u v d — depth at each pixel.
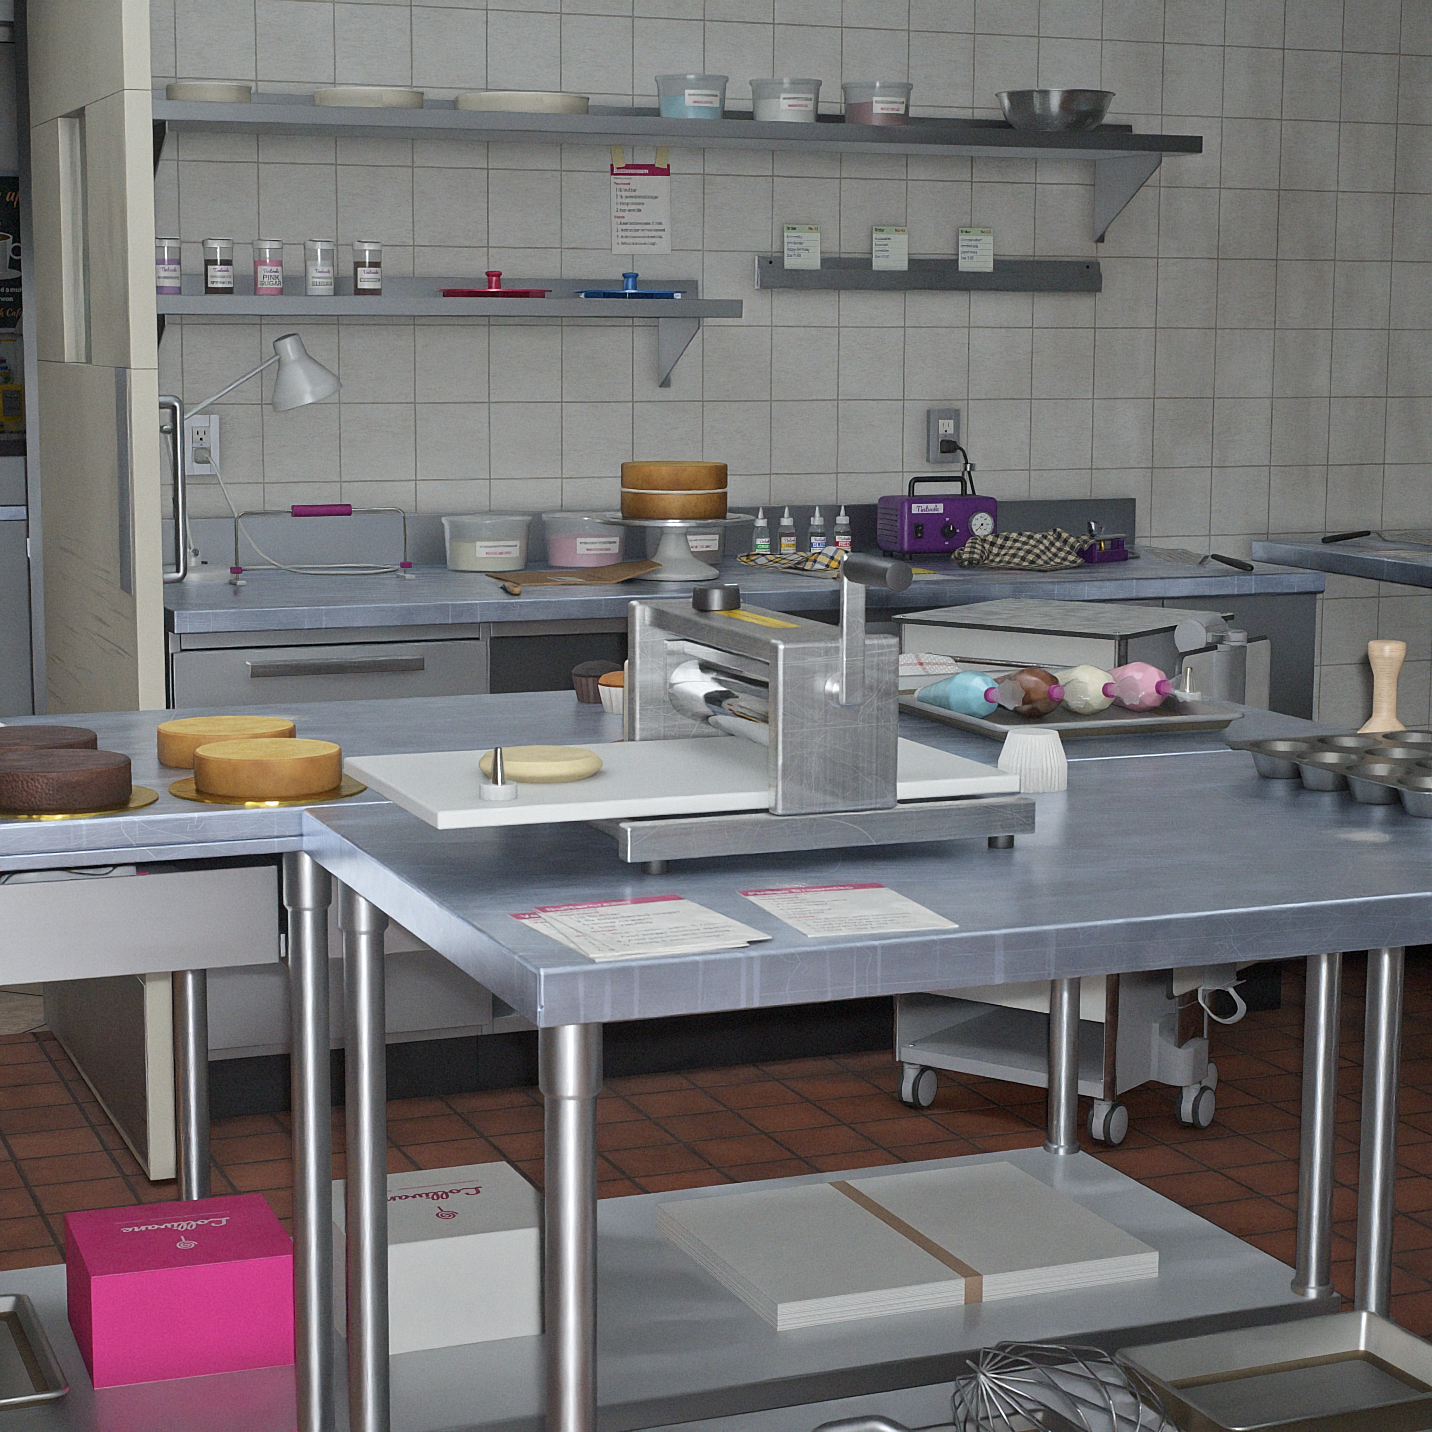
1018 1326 3.230
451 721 3.327
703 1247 3.419
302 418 5.369
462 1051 4.981
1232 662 4.617
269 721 3.052
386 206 5.377
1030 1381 2.772
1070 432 6.007
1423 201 6.269
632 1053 5.107
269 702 4.681
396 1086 4.942
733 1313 3.267
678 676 2.748
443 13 5.369
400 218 5.390
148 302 4.252
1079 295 5.971
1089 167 5.940
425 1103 4.925
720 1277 3.370
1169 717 3.221
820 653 2.440
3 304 16.677
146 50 4.201
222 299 5.032
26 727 2.998
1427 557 5.761
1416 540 6.037
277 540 5.360
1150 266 6.027
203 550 5.308
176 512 4.385
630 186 5.556
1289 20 6.077
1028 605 4.973
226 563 5.328
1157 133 5.991
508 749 2.582
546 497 5.577
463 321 5.465
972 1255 3.377
